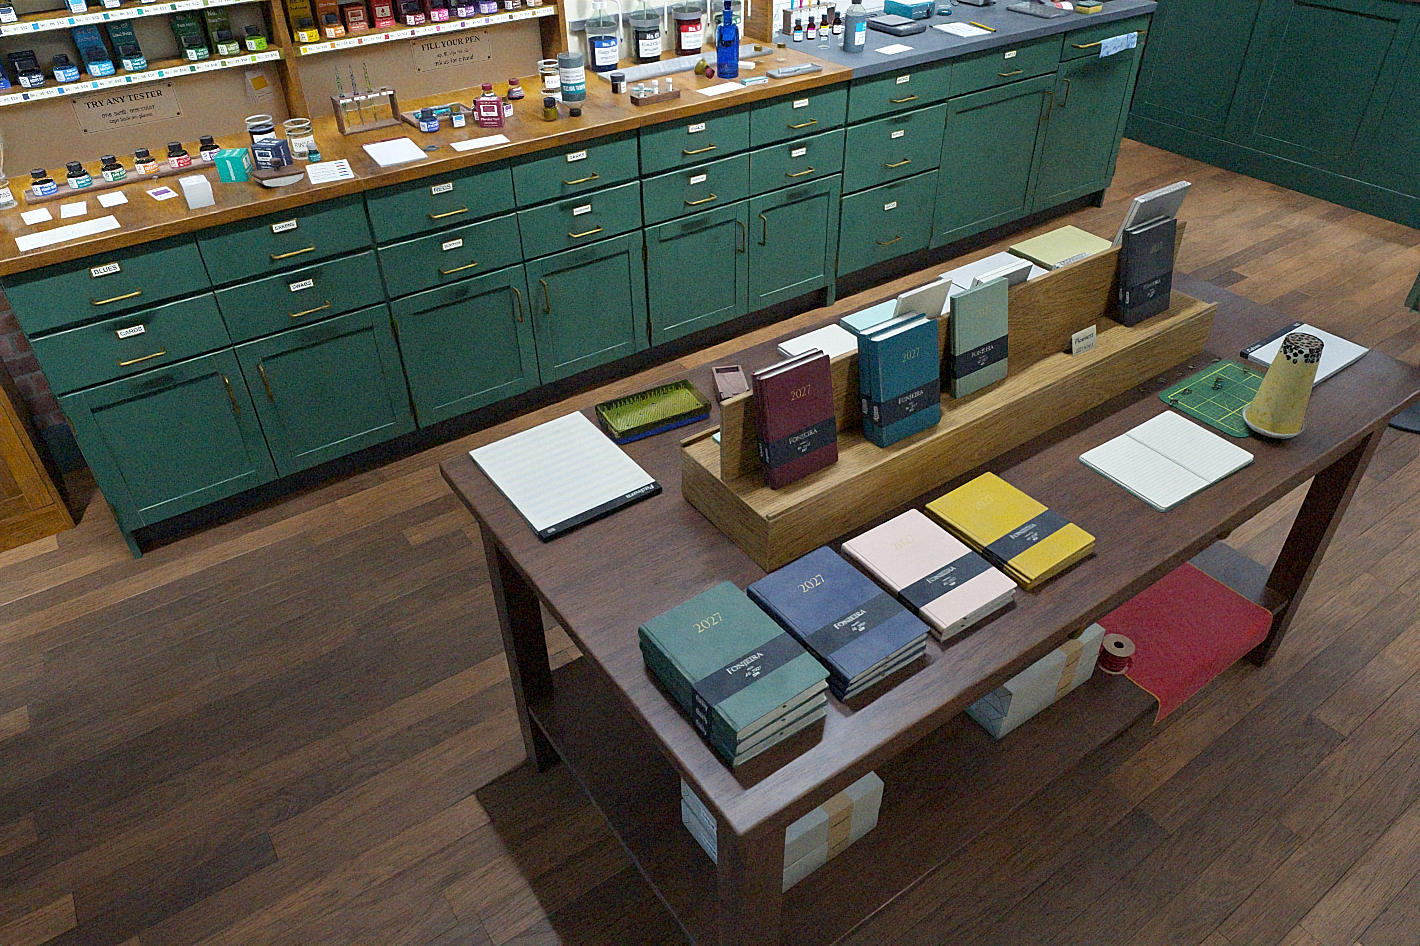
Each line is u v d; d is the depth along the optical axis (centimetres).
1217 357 191.1
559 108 293.8
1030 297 168.1
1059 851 194.7
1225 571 226.3
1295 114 459.9
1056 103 397.1
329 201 248.8
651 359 348.1
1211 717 220.6
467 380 300.2
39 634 246.0
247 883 191.4
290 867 194.1
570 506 155.7
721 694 117.1
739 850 123.0
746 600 129.7
